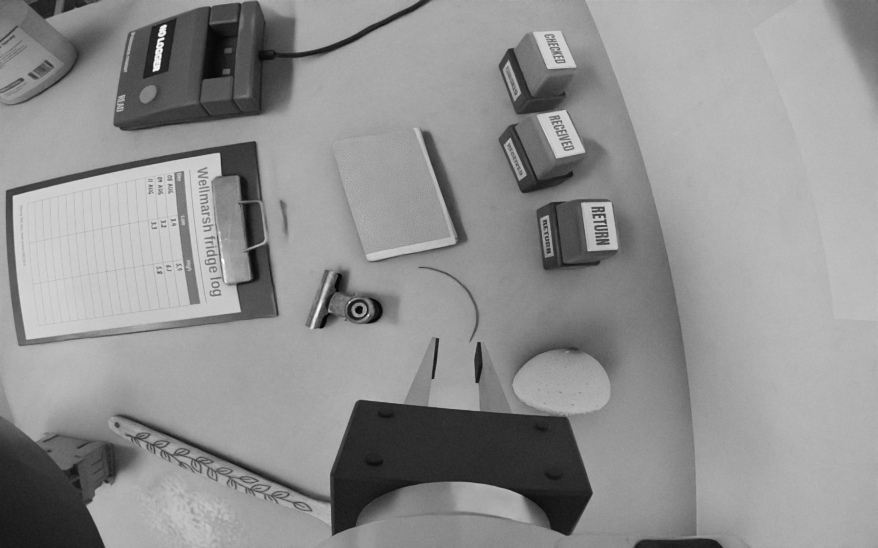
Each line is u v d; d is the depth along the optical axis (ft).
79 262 1.135
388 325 1.249
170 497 1.159
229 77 1.072
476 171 1.286
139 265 1.158
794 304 0.890
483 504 0.439
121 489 1.142
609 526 1.311
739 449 1.127
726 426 1.181
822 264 0.795
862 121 0.609
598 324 1.317
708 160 1.067
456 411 0.621
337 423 1.226
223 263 1.162
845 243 0.725
